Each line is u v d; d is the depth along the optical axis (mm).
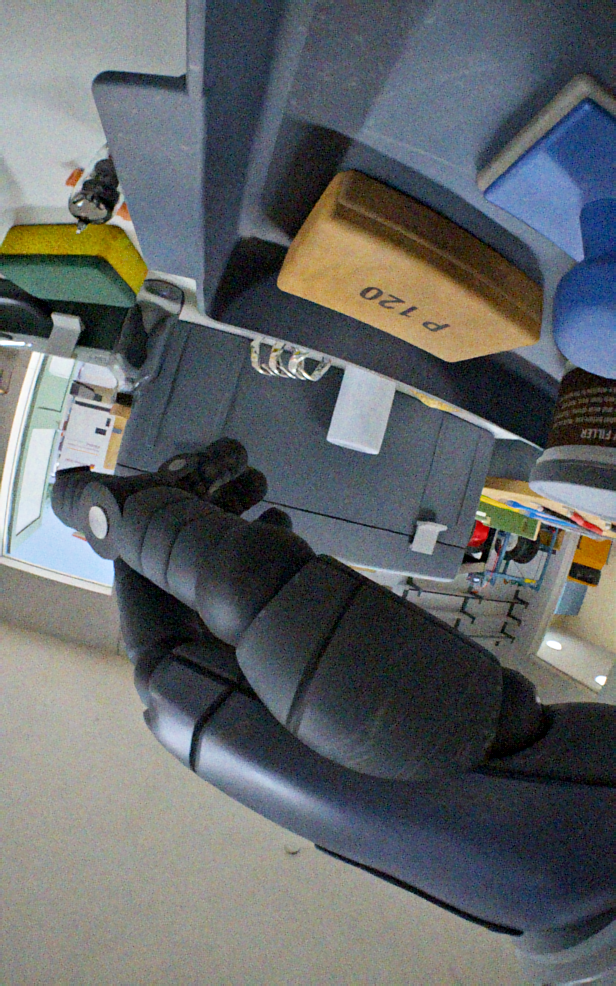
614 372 64
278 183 105
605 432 126
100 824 1084
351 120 68
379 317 149
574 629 6461
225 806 1459
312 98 62
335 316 179
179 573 60
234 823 1358
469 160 71
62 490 78
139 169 59
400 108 60
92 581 2568
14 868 682
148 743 1752
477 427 395
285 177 101
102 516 68
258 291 169
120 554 69
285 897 973
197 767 52
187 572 60
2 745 1237
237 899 919
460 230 101
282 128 76
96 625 2486
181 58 51
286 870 1126
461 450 391
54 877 732
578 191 55
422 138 69
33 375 2227
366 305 141
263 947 712
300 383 337
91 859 888
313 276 127
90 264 149
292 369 217
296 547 60
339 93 59
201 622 97
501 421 211
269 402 332
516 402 211
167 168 59
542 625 3347
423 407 372
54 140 80
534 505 484
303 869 1147
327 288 135
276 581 55
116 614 2519
